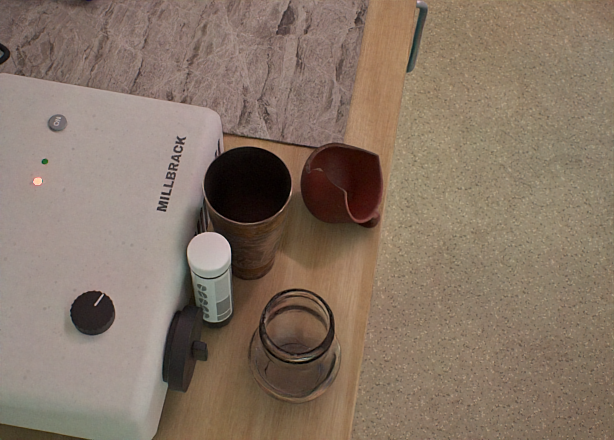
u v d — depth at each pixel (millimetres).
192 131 847
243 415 832
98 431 763
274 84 992
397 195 1930
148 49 1006
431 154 1977
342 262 904
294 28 1026
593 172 1971
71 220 802
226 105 977
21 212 804
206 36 1017
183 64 999
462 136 2000
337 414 836
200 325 815
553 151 1991
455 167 1965
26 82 866
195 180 827
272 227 784
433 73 2073
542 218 1917
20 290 772
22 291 771
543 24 2145
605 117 2035
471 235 1893
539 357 1780
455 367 1765
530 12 2160
